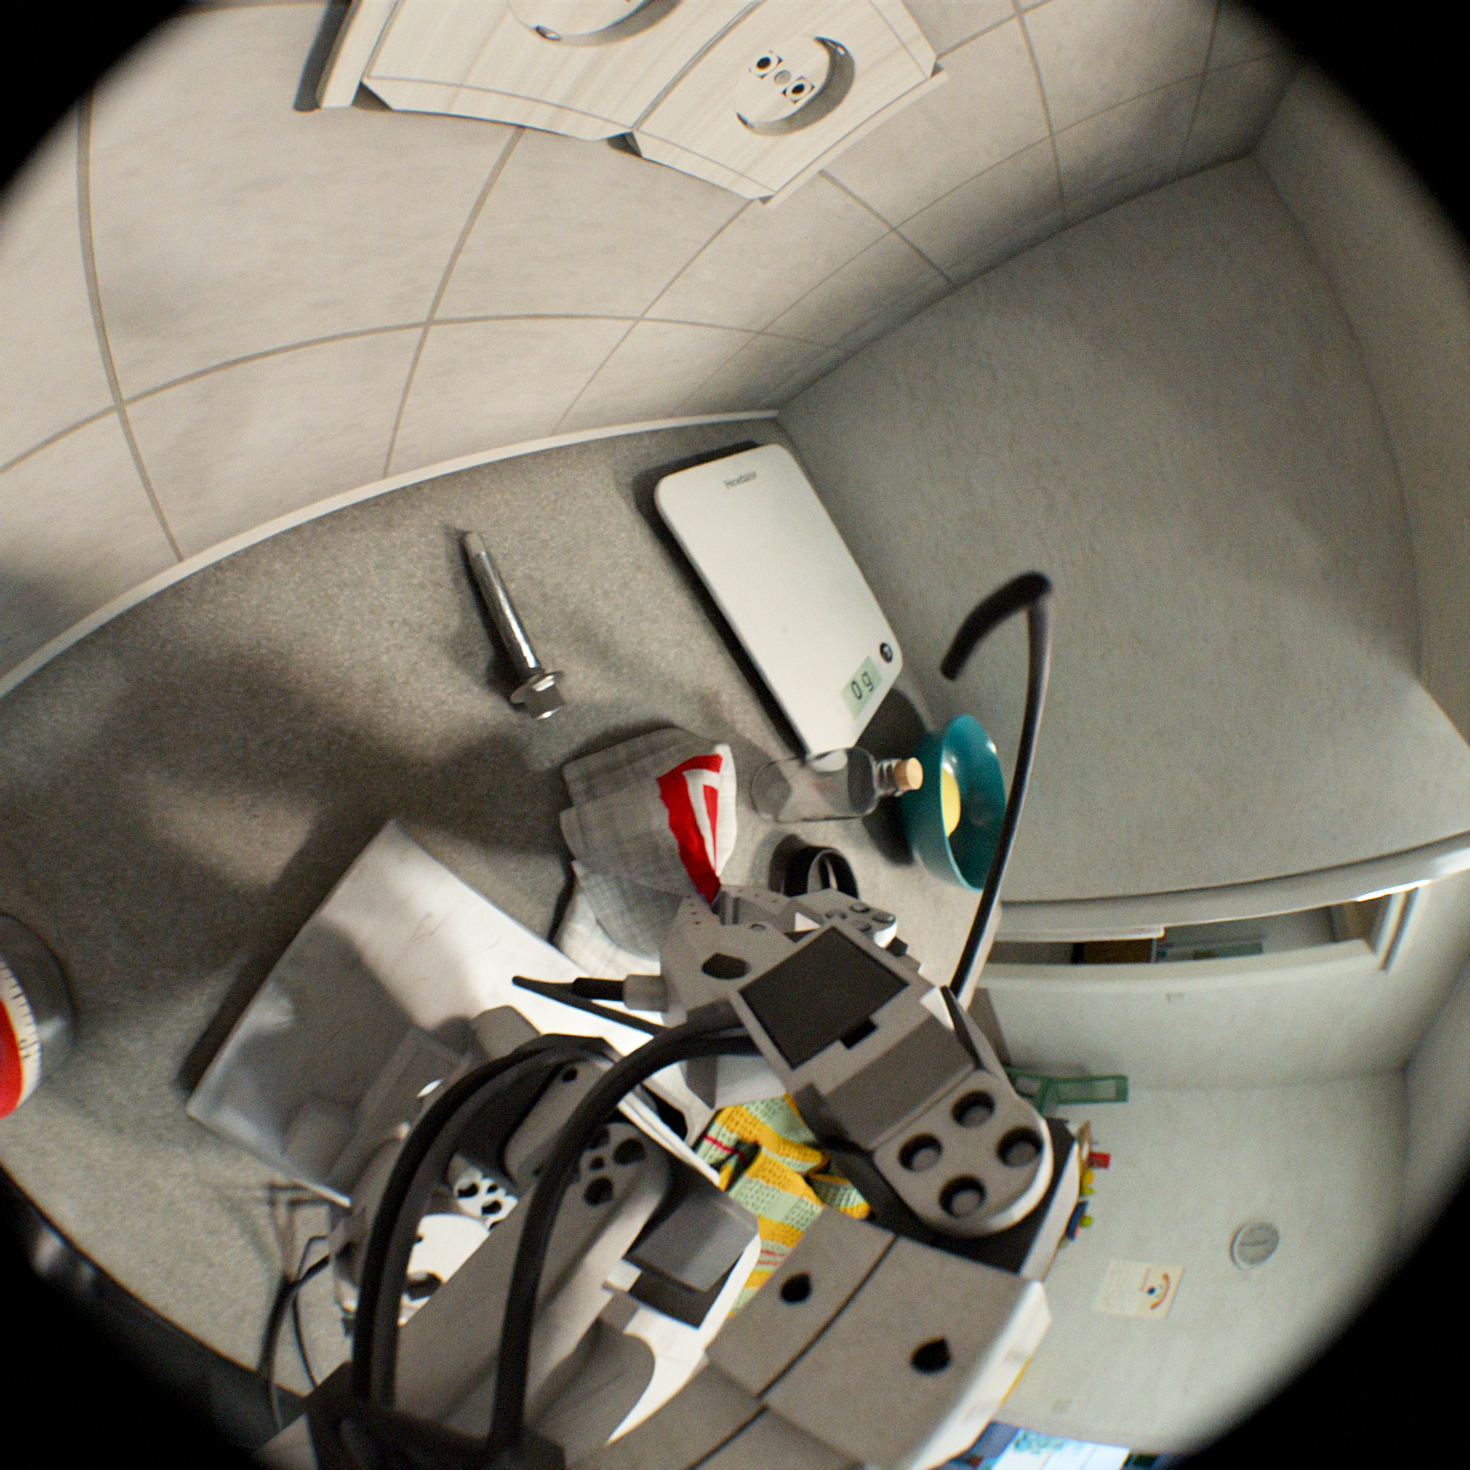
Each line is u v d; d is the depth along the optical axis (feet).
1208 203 0.386
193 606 0.429
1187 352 0.641
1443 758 0.424
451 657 0.674
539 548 0.801
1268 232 0.325
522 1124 0.277
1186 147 0.276
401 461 0.608
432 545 0.678
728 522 1.036
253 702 0.477
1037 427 0.975
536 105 0.179
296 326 0.272
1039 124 0.303
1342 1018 2.826
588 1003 0.368
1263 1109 3.712
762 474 1.159
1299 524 0.629
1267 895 1.001
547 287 0.439
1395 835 0.587
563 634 0.803
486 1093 0.240
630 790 0.712
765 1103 0.832
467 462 0.726
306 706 0.525
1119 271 0.637
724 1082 0.329
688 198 0.383
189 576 0.426
